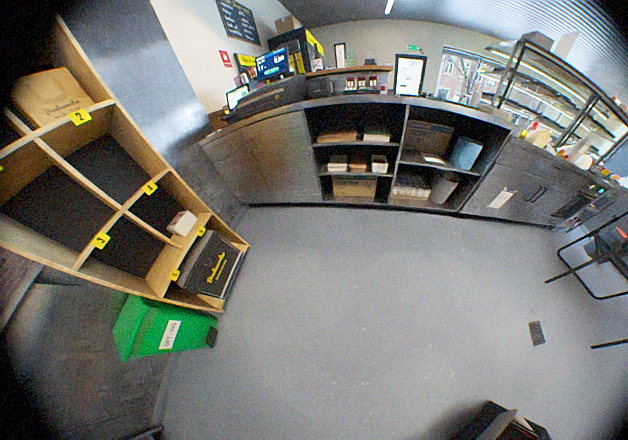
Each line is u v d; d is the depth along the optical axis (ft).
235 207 4.199
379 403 1.323
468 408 0.860
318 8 3.083
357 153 3.506
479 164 2.121
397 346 1.911
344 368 1.798
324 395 1.507
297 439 0.972
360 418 1.193
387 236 3.407
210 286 2.175
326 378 1.705
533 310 1.367
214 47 1.524
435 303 2.242
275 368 1.829
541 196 1.632
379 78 2.145
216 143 2.435
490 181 2.054
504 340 1.331
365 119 3.363
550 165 1.076
